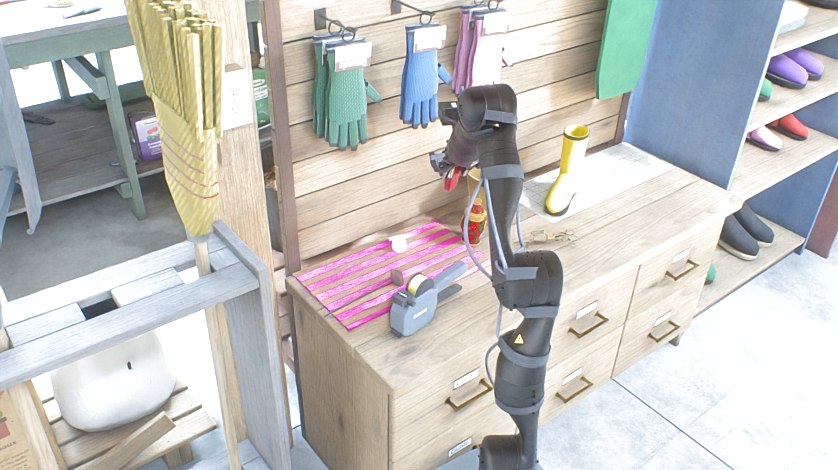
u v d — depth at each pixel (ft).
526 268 3.806
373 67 5.476
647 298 7.094
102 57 8.826
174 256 4.537
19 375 3.660
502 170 3.939
